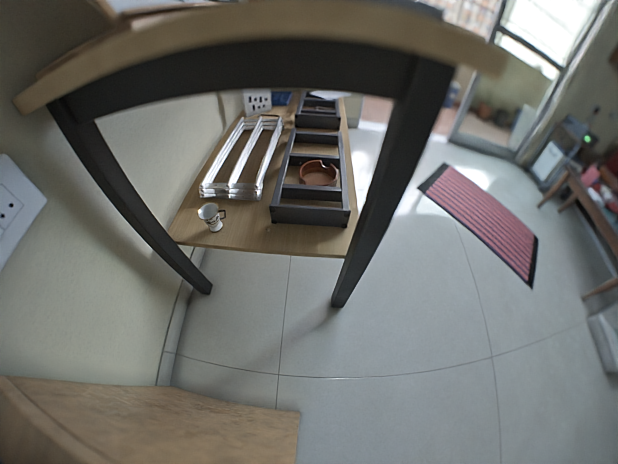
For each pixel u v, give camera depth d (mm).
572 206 1259
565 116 964
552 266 827
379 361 603
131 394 271
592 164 984
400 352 619
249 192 576
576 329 577
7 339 94
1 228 98
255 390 532
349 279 501
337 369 587
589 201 679
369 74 163
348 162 714
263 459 184
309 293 739
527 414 407
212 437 221
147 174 452
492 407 461
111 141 311
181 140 583
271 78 170
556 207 1194
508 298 725
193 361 559
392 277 789
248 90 180
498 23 694
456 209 1029
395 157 224
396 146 212
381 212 301
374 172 282
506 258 848
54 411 87
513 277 790
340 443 445
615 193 868
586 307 641
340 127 871
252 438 254
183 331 614
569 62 656
